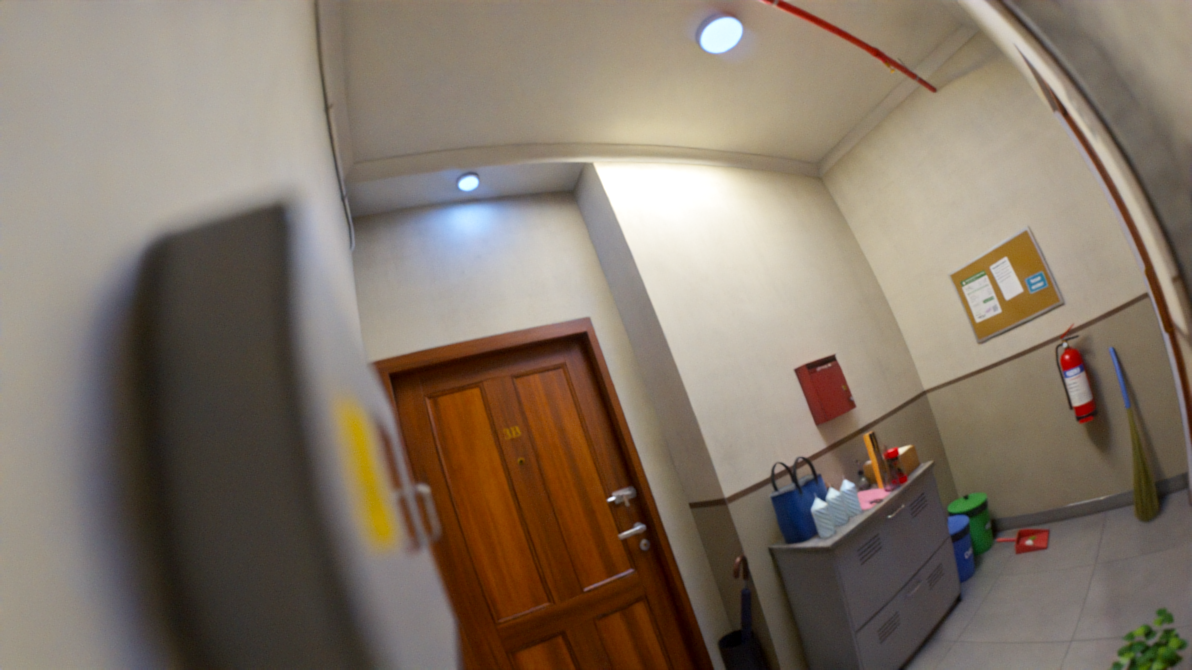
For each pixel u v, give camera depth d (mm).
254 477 196
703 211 2224
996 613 1362
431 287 1900
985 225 1866
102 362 135
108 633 84
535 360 2055
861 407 2204
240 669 154
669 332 1890
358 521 258
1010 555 1725
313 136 929
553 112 1729
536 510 1841
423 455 1744
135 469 155
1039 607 1171
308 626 182
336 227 1348
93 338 127
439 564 1576
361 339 1697
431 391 1839
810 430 2011
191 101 229
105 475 124
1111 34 165
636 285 1991
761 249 2293
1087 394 1388
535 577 1754
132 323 172
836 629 1428
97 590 89
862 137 2420
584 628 1738
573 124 1846
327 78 1018
